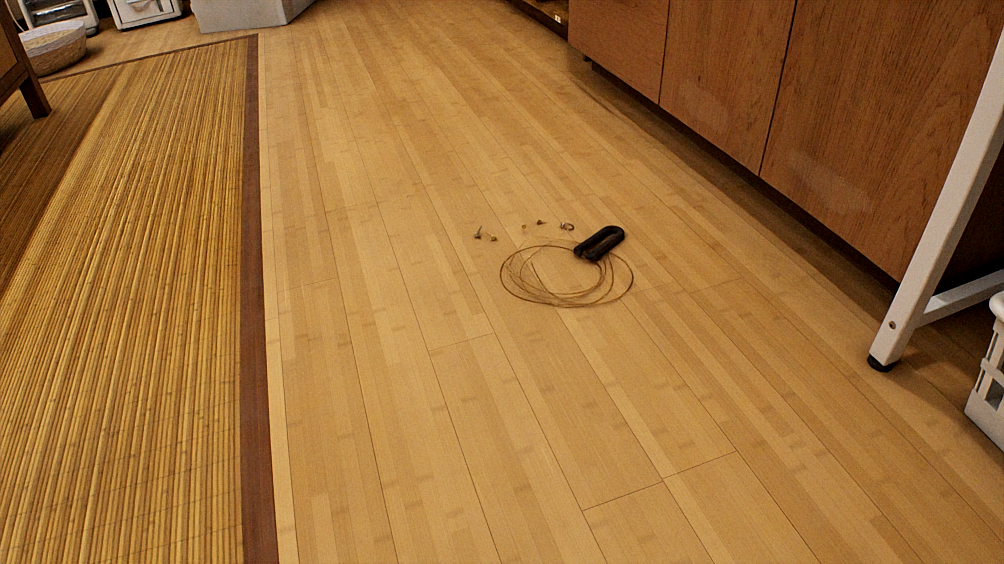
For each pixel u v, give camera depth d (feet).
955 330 2.451
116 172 4.136
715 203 3.330
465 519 1.950
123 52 6.660
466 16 6.574
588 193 3.491
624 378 2.380
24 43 6.729
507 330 2.633
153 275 3.118
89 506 2.033
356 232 3.316
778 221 3.161
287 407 2.364
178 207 3.668
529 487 2.028
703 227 3.156
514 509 1.968
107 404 2.417
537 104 4.543
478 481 2.058
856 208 2.465
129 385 2.498
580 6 4.463
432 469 2.106
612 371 2.412
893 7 2.025
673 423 2.196
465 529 1.922
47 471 2.155
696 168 3.647
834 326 2.527
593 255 2.945
